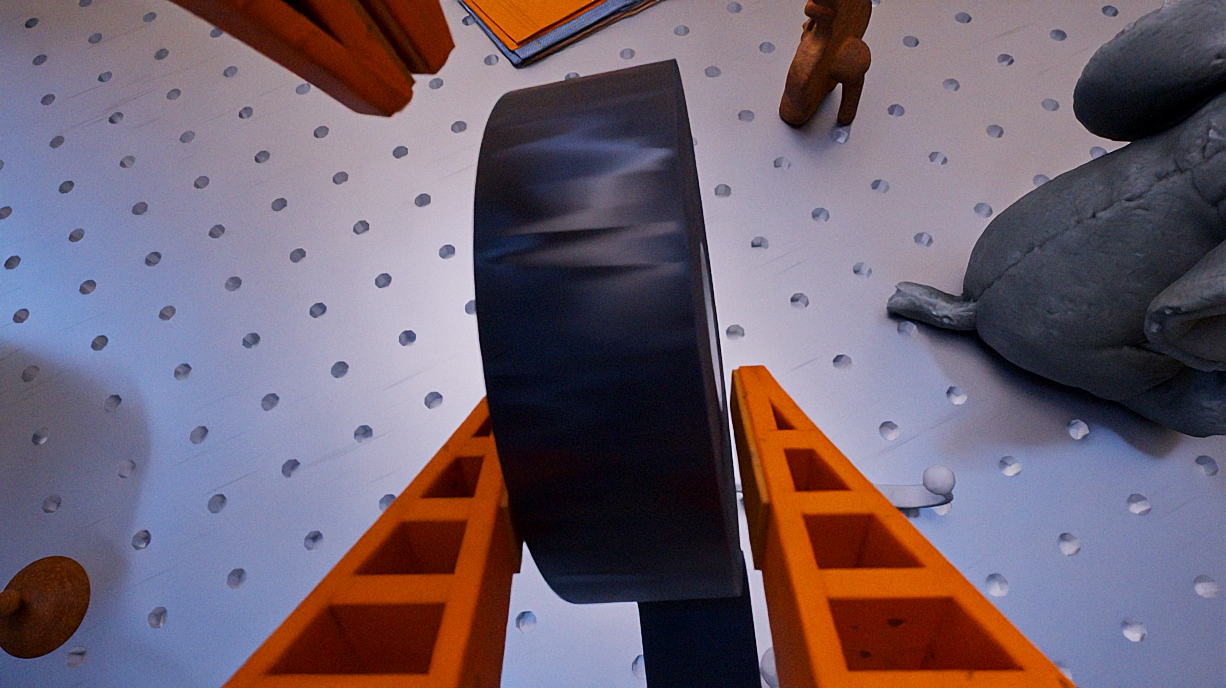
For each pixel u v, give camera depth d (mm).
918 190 510
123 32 631
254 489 457
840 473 87
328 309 505
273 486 457
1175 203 331
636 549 88
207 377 491
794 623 73
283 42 65
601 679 399
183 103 593
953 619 72
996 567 407
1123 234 351
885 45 564
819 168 523
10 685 420
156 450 472
